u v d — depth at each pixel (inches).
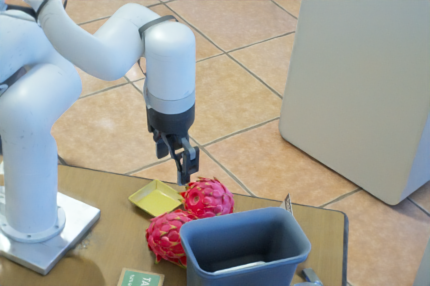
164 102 54.73
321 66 115.93
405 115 109.57
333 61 114.17
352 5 108.52
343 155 119.51
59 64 62.17
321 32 113.64
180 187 73.32
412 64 105.82
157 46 52.11
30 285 63.32
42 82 60.45
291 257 60.67
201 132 126.24
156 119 56.08
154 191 72.29
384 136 113.23
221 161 121.59
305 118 121.70
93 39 51.70
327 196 118.17
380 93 110.92
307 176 121.01
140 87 133.34
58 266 65.03
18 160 61.59
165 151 61.49
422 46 103.83
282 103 123.68
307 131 122.42
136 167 118.72
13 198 64.04
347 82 113.94
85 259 65.86
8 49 59.20
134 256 66.62
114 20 53.44
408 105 108.64
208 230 62.71
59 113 61.33
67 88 61.77
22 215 64.71
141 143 122.84
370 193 119.60
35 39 61.42
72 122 124.91
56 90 60.82
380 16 106.28
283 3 158.33
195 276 61.64
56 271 64.62
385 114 111.70
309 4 113.17
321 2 111.69
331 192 118.91
